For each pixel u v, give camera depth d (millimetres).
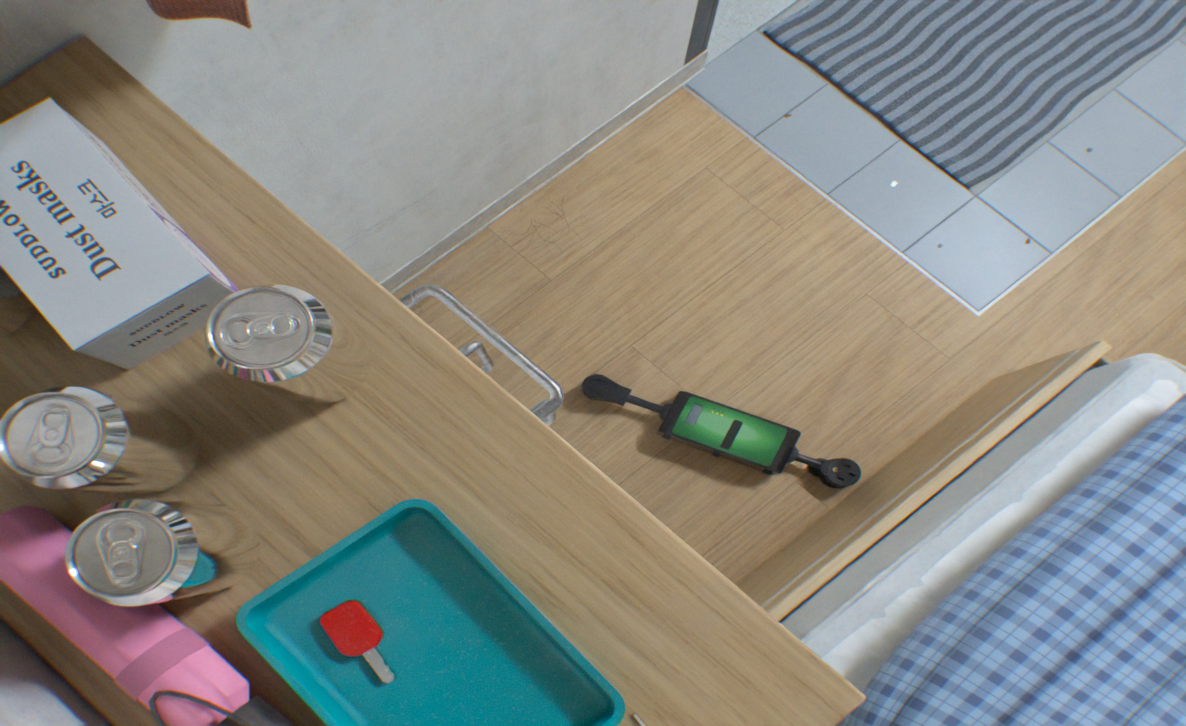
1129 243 1683
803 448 1608
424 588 632
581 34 1290
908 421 1618
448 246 1643
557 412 1615
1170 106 1735
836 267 1669
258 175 1058
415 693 619
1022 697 928
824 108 1726
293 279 675
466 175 1442
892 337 1646
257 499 645
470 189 1499
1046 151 1715
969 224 1687
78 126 636
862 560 1220
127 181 626
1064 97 1738
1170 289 1668
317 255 678
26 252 599
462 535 617
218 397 658
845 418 1618
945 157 1712
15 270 597
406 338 667
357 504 645
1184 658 926
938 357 1640
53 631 627
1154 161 1713
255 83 913
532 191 1684
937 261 1673
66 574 589
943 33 1762
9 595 631
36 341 664
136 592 513
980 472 1204
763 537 1579
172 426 610
